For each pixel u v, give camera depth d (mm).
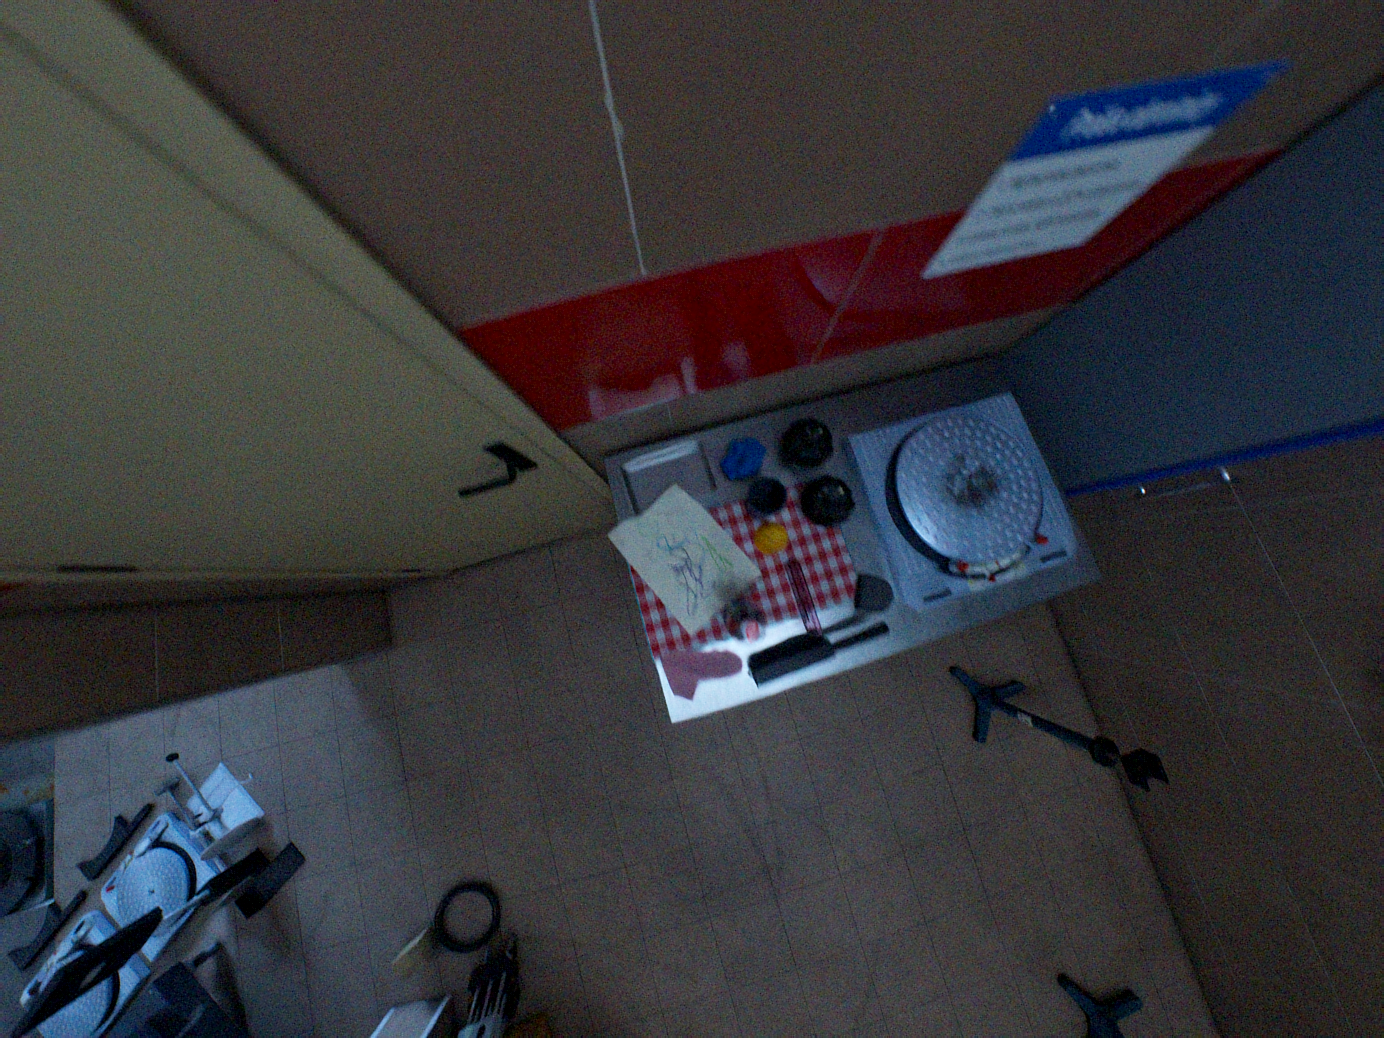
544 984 1345
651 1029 1318
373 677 1561
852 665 735
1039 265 550
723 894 1411
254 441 433
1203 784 1185
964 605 757
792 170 305
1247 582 969
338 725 1522
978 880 1417
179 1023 1134
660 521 785
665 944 1375
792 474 809
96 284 230
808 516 749
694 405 716
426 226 265
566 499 1091
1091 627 1456
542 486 919
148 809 1434
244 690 1545
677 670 718
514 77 201
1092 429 744
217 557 737
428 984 1340
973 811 1467
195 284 251
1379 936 863
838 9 210
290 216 221
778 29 212
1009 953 1365
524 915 1392
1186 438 600
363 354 362
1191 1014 1317
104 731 1505
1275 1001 1108
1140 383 643
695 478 802
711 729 1532
